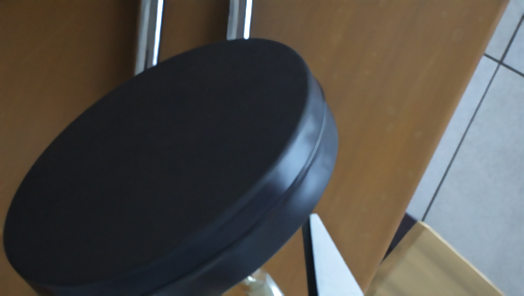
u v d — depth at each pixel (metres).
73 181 0.162
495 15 0.283
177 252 0.131
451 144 1.196
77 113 0.253
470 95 1.188
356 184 0.283
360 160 0.281
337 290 0.159
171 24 0.255
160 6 0.244
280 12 0.263
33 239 0.153
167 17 0.254
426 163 0.289
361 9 0.270
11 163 0.251
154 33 0.244
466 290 0.538
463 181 1.214
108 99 0.183
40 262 0.145
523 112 1.217
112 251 0.138
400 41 0.276
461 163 1.207
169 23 0.254
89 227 0.147
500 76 1.194
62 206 0.157
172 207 0.139
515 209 1.248
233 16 0.250
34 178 0.171
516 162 1.231
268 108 0.148
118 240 0.139
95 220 0.147
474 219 1.233
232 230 0.133
